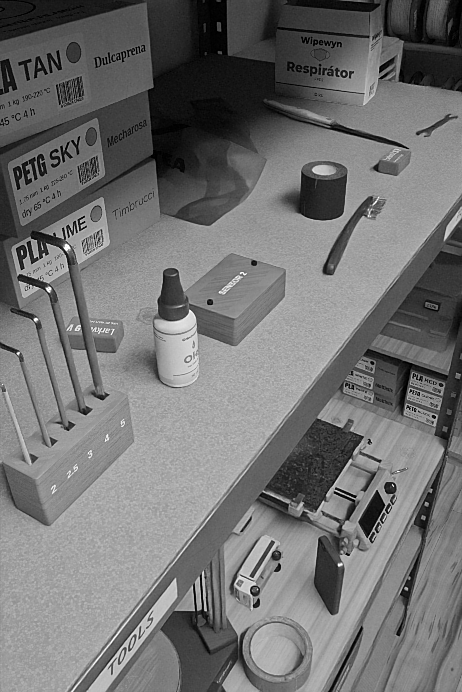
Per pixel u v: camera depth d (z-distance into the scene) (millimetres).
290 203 794
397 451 1477
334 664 1110
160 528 436
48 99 576
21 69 545
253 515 1348
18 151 561
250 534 1313
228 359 569
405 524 1326
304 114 988
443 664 1862
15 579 408
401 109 1037
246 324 586
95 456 458
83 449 443
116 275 676
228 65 1231
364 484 1406
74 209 647
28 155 572
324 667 1107
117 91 636
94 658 372
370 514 1273
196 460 481
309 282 661
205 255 704
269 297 610
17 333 603
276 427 507
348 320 610
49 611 392
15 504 447
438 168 865
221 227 751
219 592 1021
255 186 832
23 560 419
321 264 686
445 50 1872
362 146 925
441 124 978
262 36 1477
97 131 642
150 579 407
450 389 1426
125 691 1002
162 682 1012
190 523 439
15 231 586
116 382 549
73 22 569
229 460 481
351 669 1418
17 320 618
